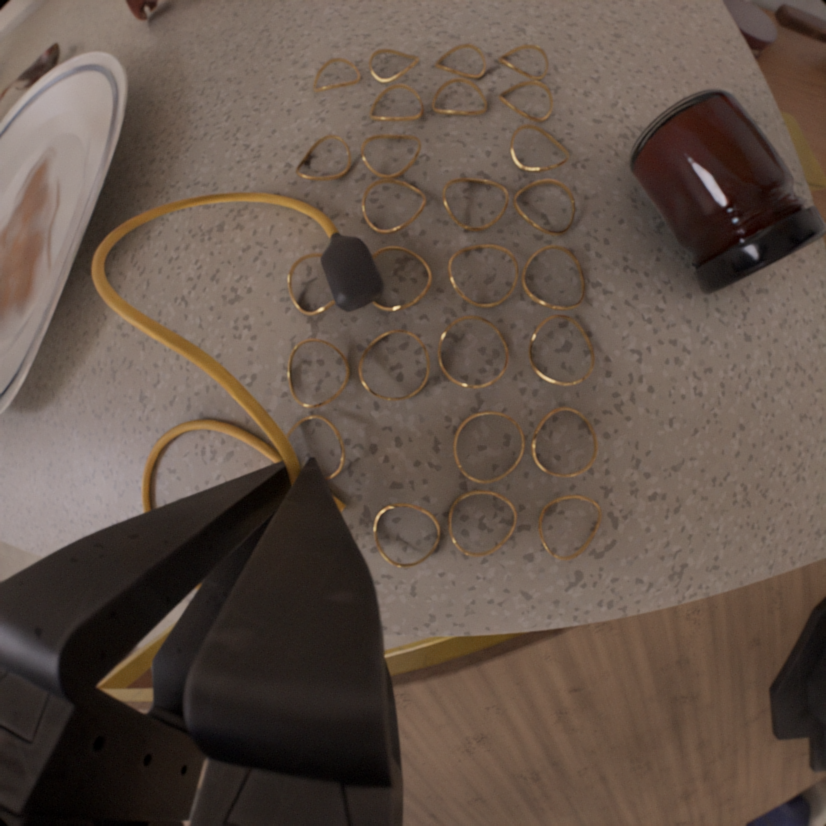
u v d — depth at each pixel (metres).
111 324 0.120
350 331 0.108
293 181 0.109
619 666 0.181
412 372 0.107
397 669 0.220
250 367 0.112
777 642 0.164
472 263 0.104
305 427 0.111
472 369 0.105
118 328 0.120
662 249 0.096
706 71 0.087
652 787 0.177
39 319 0.108
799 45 0.170
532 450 0.099
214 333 0.114
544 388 0.103
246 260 0.112
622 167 0.096
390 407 0.108
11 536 0.139
